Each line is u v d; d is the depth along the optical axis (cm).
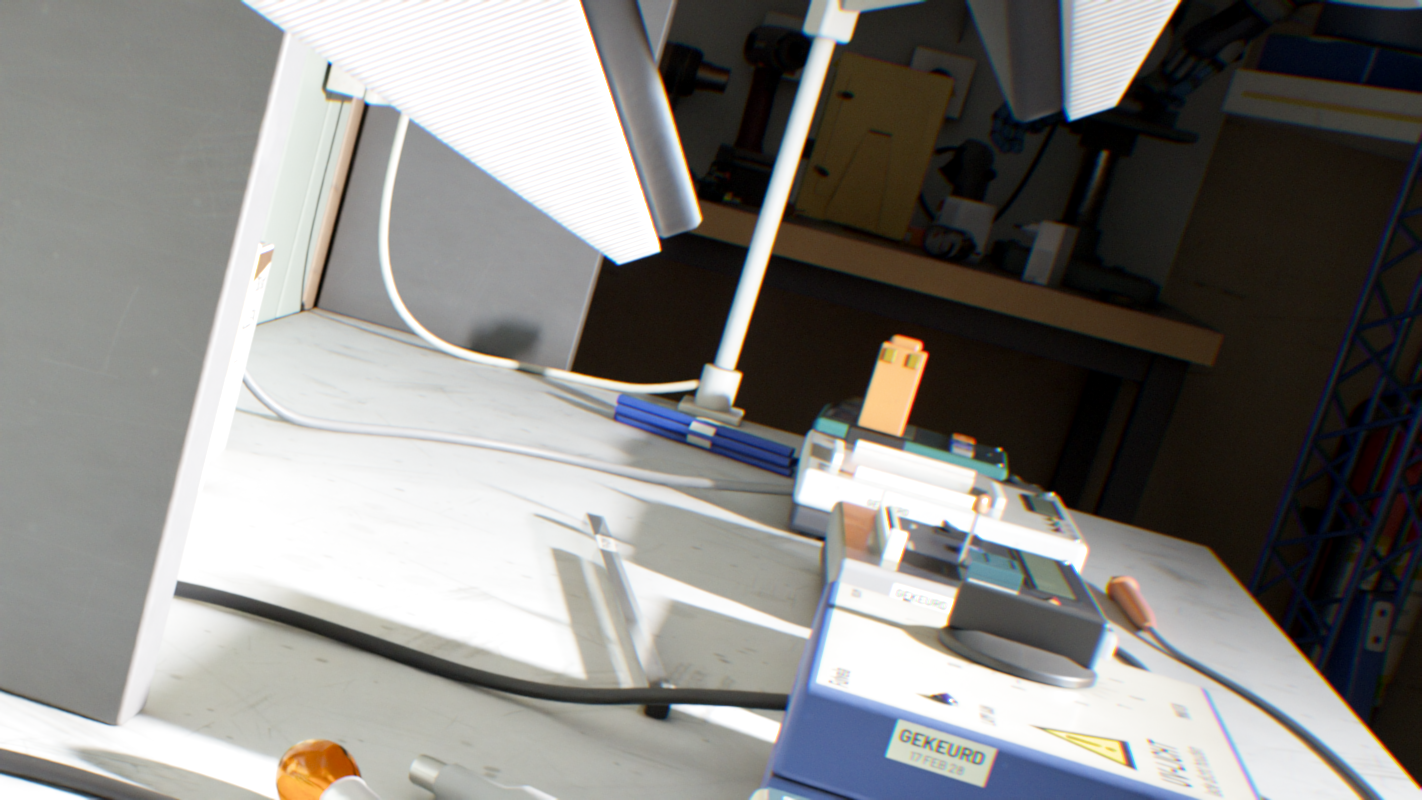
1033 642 68.9
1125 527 155.3
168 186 60.4
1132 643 114.0
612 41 8.4
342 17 7.7
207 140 59.9
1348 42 216.8
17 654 64.4
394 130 161.7
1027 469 324.1
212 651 73.8
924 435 144.5
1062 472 315.5
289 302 159.3
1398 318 195.6
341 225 164.1
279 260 152.4
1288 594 318.1
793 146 154.2
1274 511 316.4
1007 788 59.4
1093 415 312.9
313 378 133.8
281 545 90.5
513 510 109.1
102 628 63.5
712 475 134.2
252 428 113.6
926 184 317.8
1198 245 312.1
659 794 70.2
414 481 110.3
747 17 319.6
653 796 69.9
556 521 109.0
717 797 71.4
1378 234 305.8
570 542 104.9
